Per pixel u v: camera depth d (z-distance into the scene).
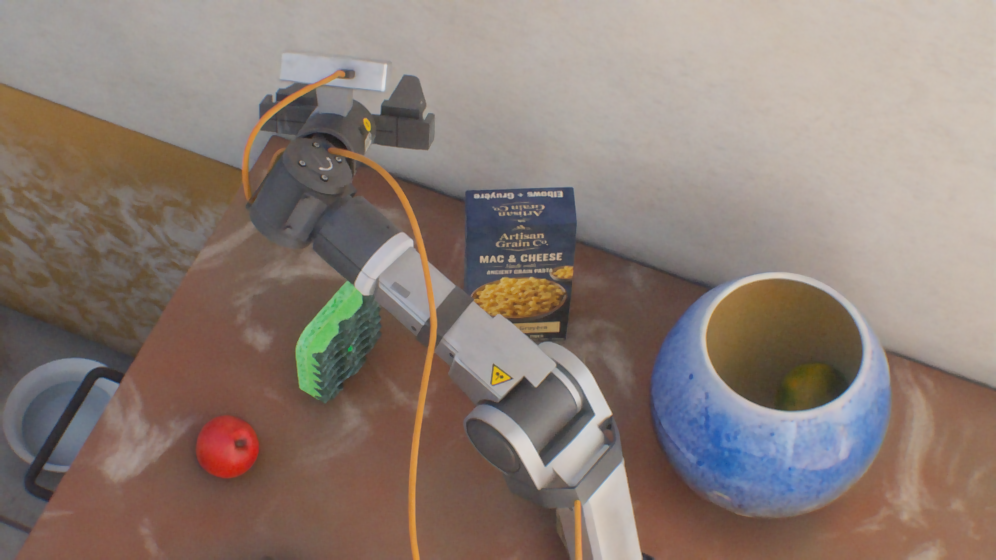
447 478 2.025
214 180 2.396
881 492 2.024
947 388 2.093
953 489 2.027
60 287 2.778
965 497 2.022
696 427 1.845
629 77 1.951
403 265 1.614
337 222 1.608
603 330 2.126
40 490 2.016
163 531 1.985
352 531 1.990
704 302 1.882
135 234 2.575
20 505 2.721
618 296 2.150
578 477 1.601
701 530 1.997
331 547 1.979
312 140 1.648
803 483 1.841
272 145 2.253
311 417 2.061
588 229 2.174
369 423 2.058
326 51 2.114
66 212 2.604
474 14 1.970
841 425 1.820
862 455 1.857
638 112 1.987
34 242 2.705
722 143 1.972
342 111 1.708
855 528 2.001
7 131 2.504
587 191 2.122
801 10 1.783
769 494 1.850
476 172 2.175
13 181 2.598
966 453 2.050
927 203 1.917
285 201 1.620
